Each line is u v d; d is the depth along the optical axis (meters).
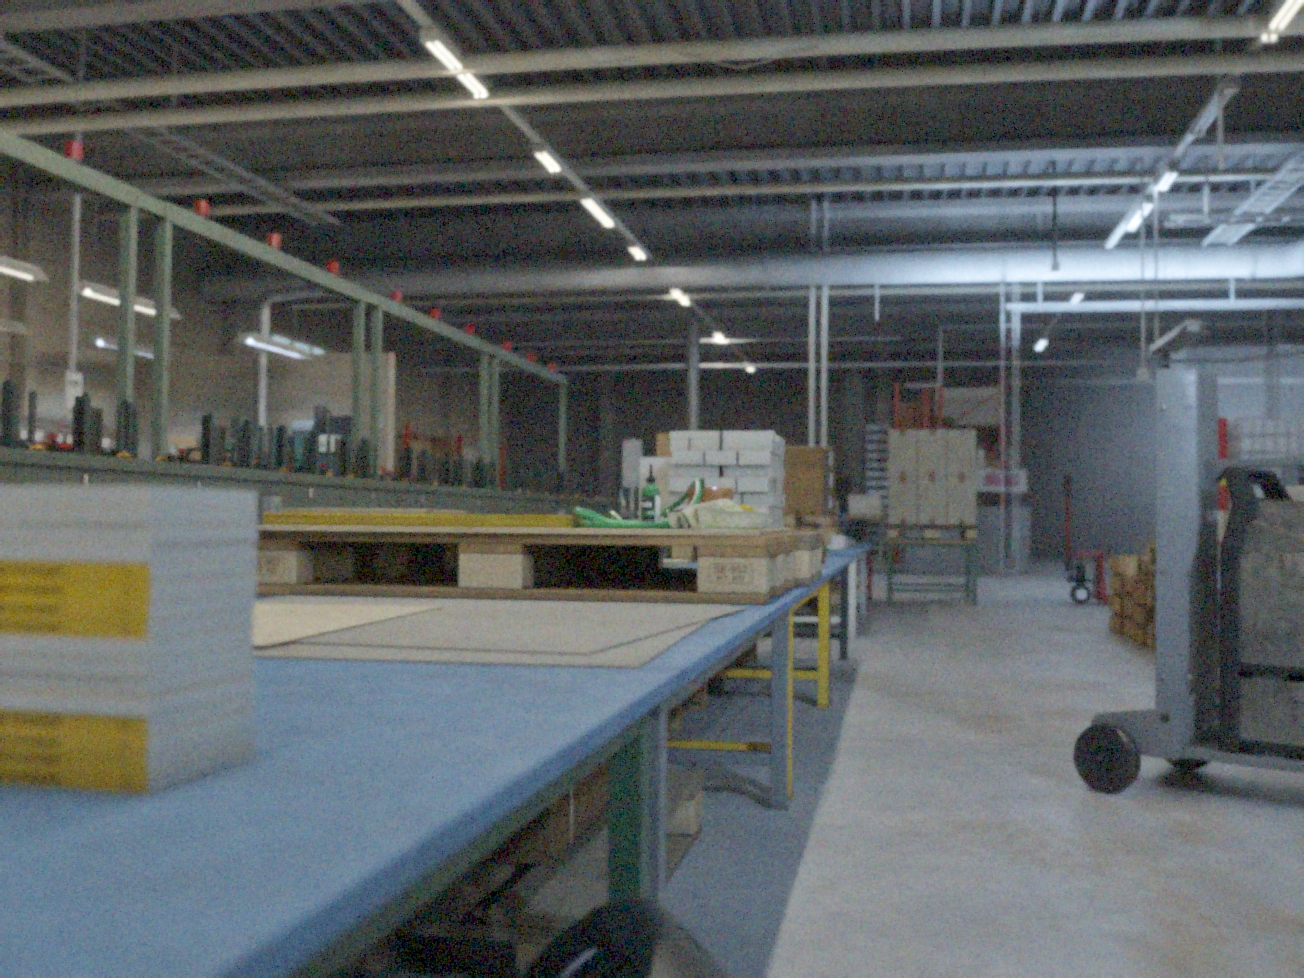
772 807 3.342
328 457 6.132
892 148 12.953
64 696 0.827
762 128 13.308
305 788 0.838
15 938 0.527
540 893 2.047
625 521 2.989
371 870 0.646
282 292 17.087
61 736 0.826
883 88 12.984
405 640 1.822
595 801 2.576
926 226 17.706
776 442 5.996
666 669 1.564
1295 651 3.307
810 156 13.101
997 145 12.767
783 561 3.222
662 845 1.605
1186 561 3.590
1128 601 8.604
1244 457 16.581
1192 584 3.586
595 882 2.114
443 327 8.487
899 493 12.237
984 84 12.804
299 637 1.808
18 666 0.835
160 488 0.828
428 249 19.002
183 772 0.850
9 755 0.835
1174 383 3.607
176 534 0.843
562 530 2.868
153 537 0.819
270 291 16.840
